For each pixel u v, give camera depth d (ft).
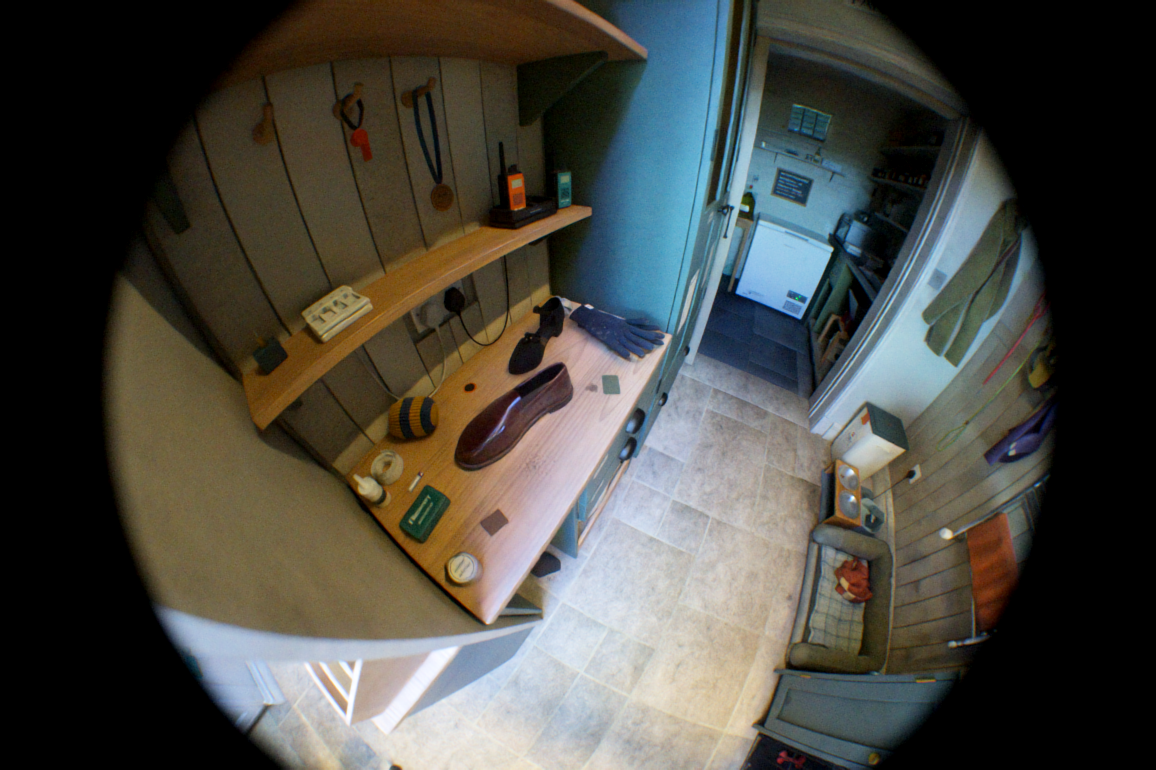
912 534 2.548
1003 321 1.490
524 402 1.965
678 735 1.972
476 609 1.141
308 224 0.893
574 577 3.553
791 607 2.959
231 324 0.723
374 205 1.150
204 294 0.565
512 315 2.654
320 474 1.236
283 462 0.822
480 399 2.070
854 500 3.580
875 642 1.908
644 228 2.109
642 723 2.142
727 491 4.387
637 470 4.719
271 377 0.802
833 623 2.482
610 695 2.435
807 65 3.605
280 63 0.333
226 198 0.500
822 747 0.889
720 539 3.841
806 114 5.129
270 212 0.706
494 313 2.421
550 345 2.492
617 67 1.303
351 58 0.576
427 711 2.080
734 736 1.828
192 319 0.567
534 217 1.814
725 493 4.365
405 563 1.246
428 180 1.347
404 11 0.394
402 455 1.723
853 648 2.104
